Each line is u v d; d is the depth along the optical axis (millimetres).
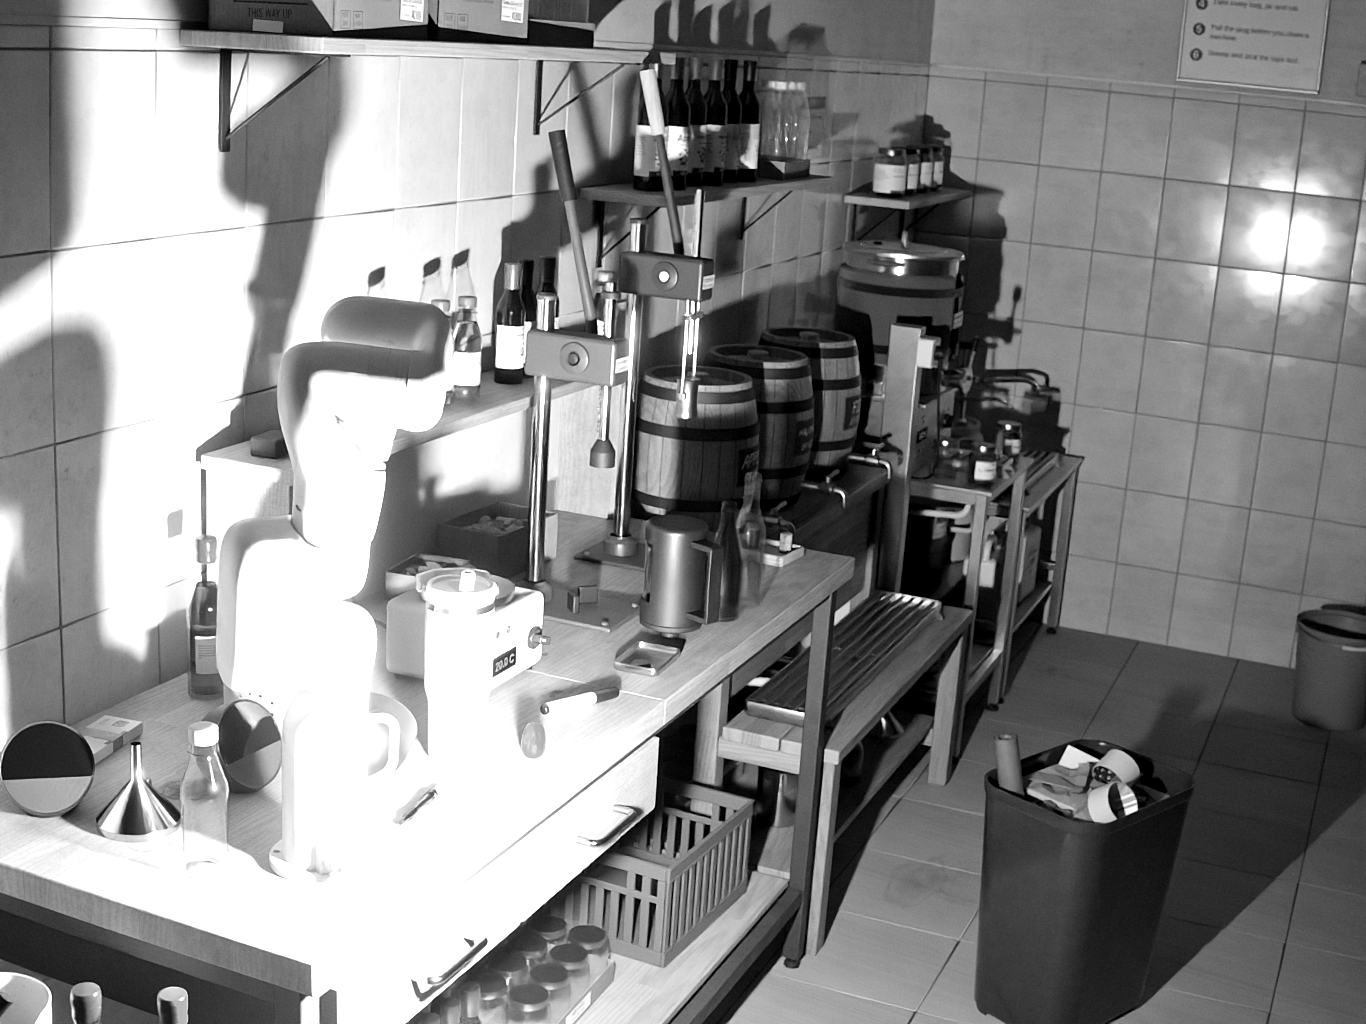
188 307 2470
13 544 2219
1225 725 5126
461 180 3107
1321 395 5443
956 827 4328
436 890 2025
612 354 2814
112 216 2291
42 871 1938
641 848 3573
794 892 3538
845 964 3634
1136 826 3282
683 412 3172
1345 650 5043
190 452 2529
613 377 2824
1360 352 5369
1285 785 4711
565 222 3505
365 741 1983
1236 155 5385
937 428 4493
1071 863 3229
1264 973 3690
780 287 4720
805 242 4847
